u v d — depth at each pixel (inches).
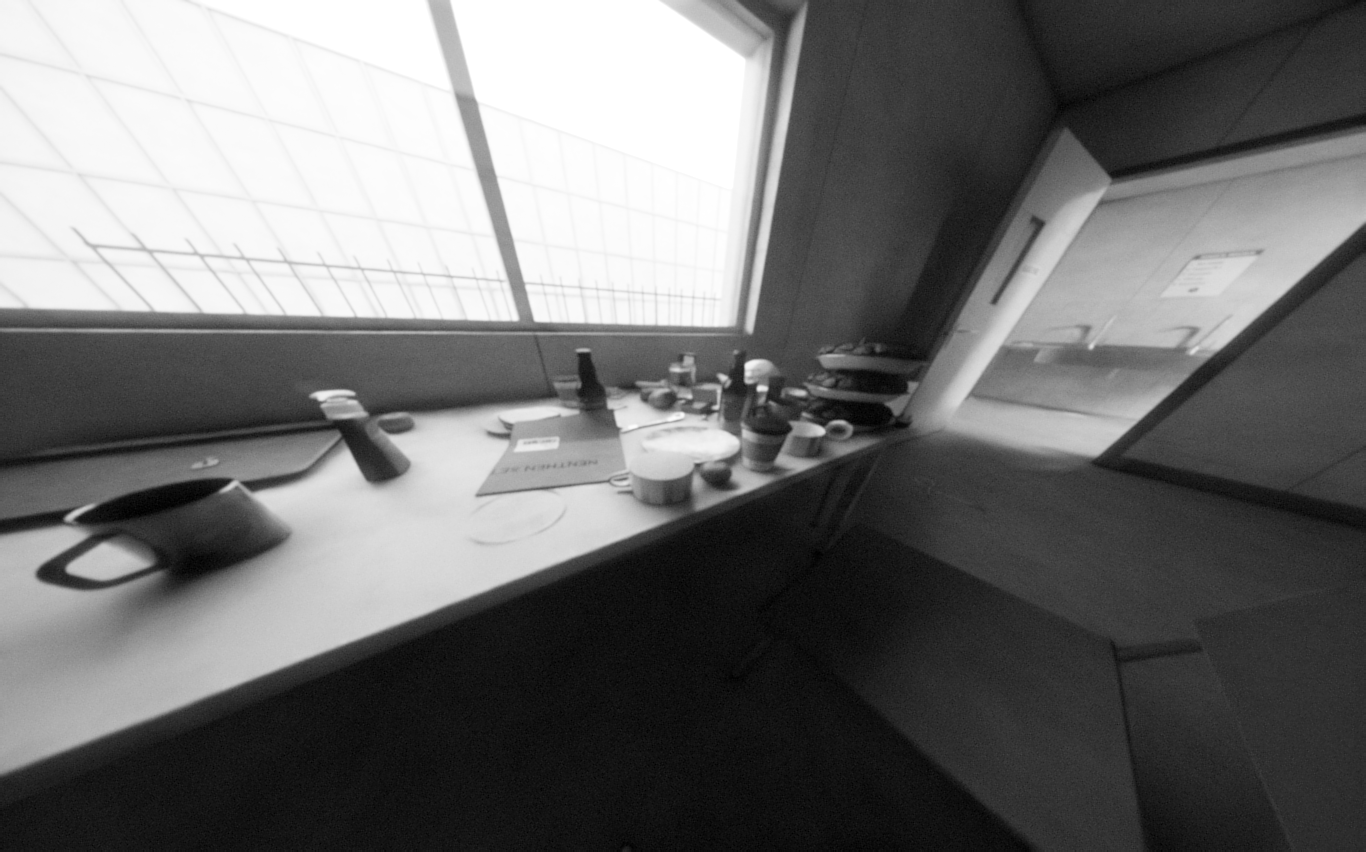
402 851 18.53
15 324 19.03
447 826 19.49
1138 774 22.68
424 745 23.13
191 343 21.44
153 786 20.77
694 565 41.12
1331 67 45.33
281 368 24.36
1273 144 49.80
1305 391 53.75
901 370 24.37
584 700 26.16
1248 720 11.26
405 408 30.22
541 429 23.70
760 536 47.16
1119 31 48.16
